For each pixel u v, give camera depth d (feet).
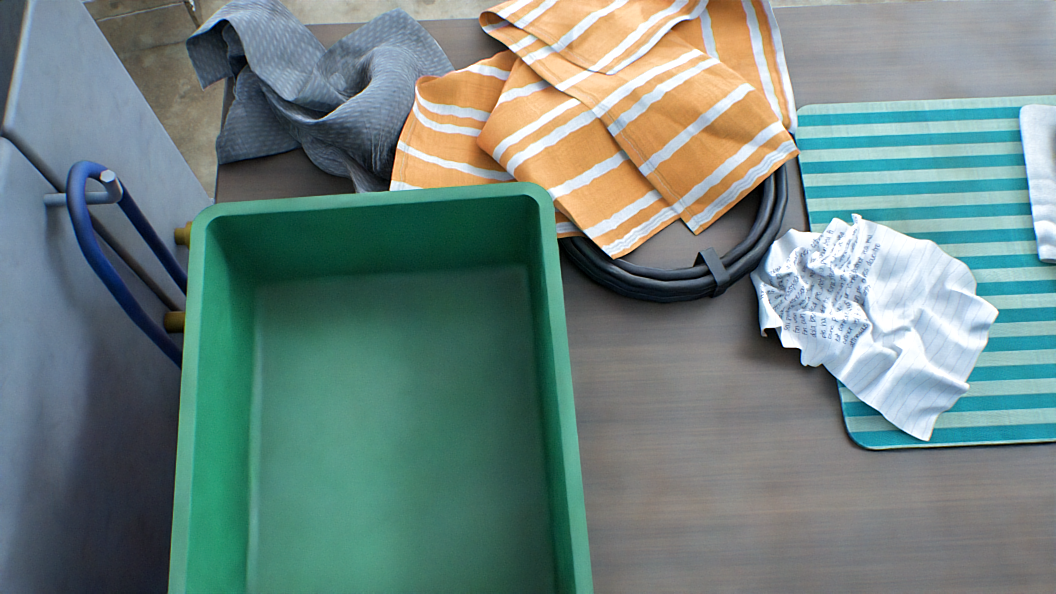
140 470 2.644
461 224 1.883
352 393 1.946
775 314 1.948
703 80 2.133
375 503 1.861
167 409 2.869
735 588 1.812
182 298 3.040
